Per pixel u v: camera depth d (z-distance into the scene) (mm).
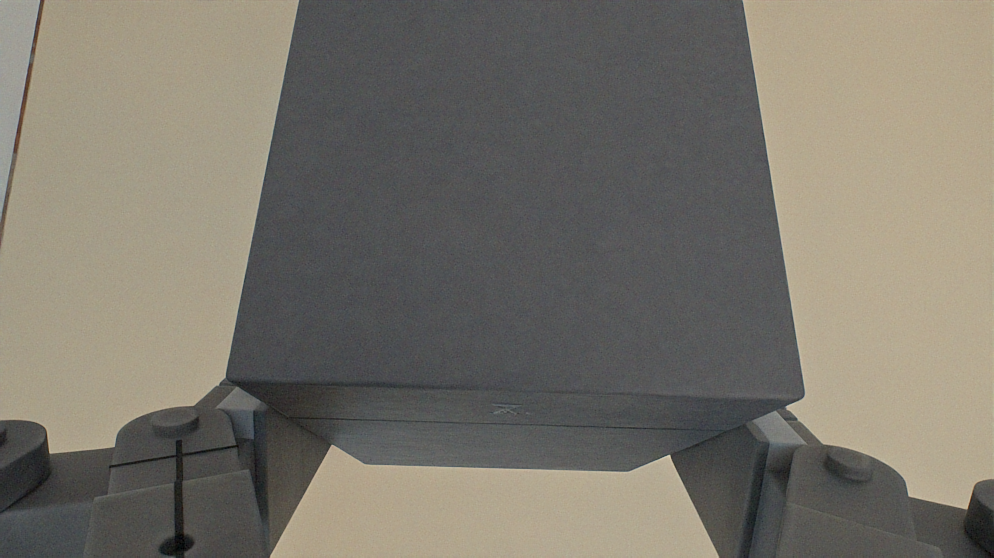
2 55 242
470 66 84
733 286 74
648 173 79
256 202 265
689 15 89
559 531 279
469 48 85
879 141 275
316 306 71
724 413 77
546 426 89
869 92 274
